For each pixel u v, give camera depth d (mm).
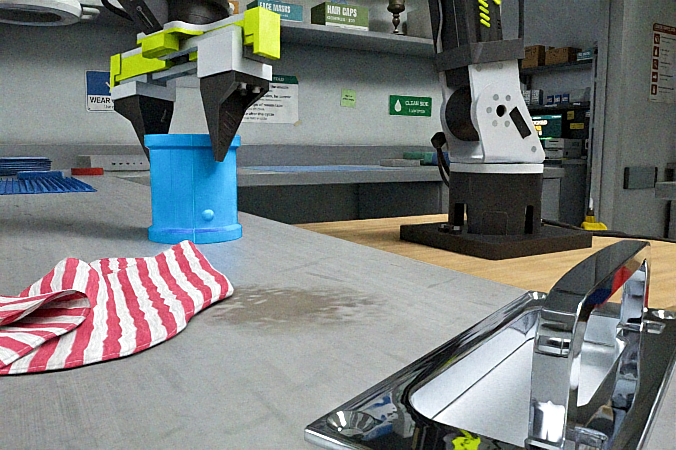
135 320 235
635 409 128
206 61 411
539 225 569
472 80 531
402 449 112
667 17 3708
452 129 581
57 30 1948
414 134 2770
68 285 242
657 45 3682
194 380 181
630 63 3559
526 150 556
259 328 234
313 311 257
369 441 115
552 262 494
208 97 416
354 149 2577
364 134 2627
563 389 109
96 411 158
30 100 1933
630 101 3602
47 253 396
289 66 2401
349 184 2619
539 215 566
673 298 373
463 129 563
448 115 577
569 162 4553
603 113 3613
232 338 221
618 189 3623
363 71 2585
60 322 215
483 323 193
